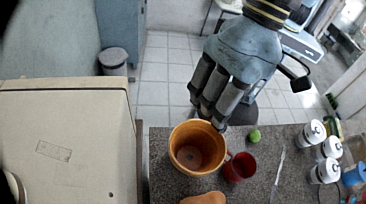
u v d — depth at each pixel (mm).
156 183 420
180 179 441
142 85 1711
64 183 180
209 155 449
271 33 174
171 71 1918
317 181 457
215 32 246
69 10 746
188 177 449
